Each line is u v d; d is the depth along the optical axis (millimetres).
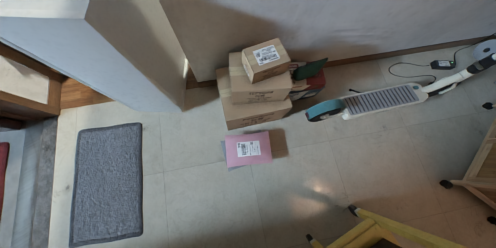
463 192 1039
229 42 805
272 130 1119
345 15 774
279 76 750
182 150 1079
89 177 1025
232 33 753
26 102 946
